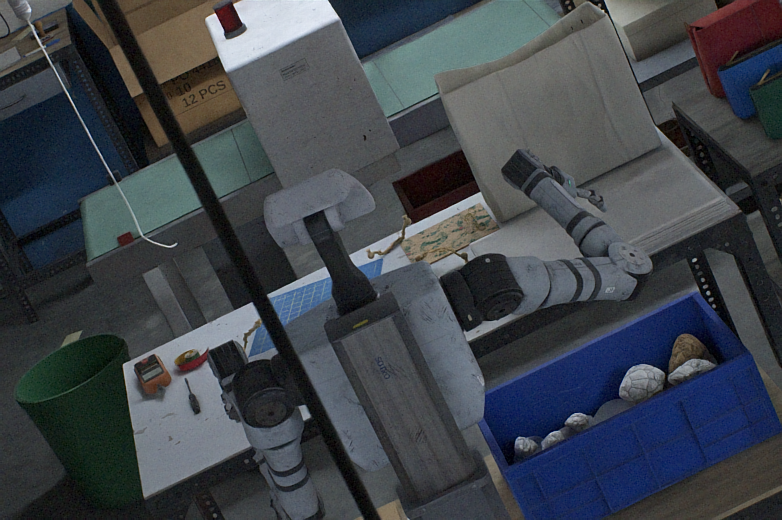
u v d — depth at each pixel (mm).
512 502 5134
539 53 4794
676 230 4500
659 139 4933
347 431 3882
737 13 4862
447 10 8578
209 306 7587
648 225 4529
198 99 7983
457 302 3904
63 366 6632
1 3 8268
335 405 3861
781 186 6535
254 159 6248
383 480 5970
